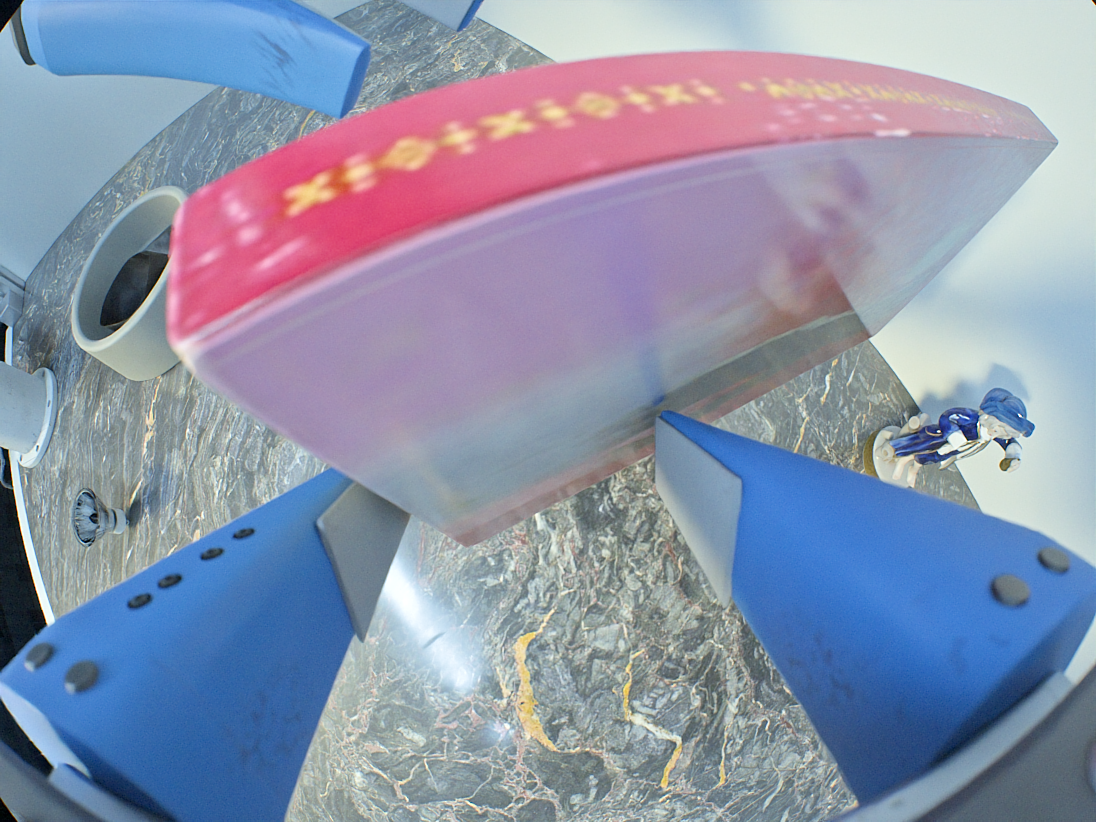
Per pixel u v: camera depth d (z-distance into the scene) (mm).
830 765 248
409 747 254
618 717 264
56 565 264
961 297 229
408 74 413
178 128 412
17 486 283
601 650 276
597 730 261
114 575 270
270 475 300
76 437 300
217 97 424
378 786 243
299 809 231
